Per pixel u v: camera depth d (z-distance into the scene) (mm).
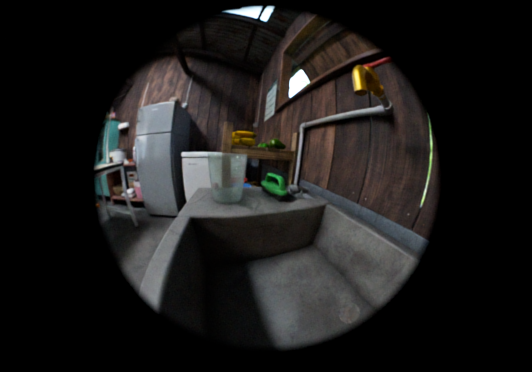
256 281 235
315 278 241
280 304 168
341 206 329
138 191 971
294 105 595
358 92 92
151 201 922
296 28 364
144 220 835
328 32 246
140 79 637
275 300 180
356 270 193
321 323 98
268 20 389
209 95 1343
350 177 300
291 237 337
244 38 709
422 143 81
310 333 76
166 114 776
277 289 213
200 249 236
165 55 666
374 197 220
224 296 174
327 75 293
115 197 736
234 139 524
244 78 1426
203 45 749
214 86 1319
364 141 244
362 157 256
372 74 79
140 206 1046
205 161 1124
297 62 678
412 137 105
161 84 933
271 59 946
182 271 113
